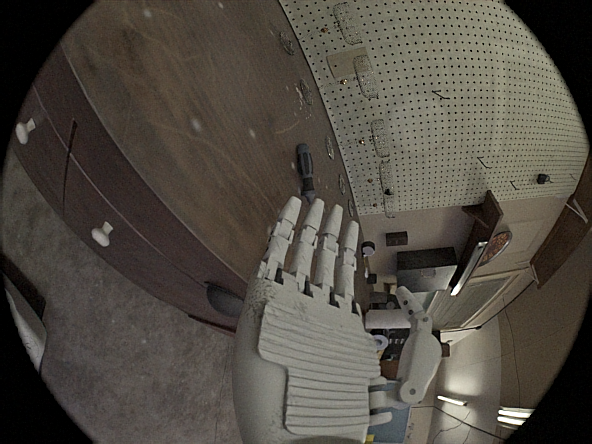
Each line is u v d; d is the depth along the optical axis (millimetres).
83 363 369
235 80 195
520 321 1050
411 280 1050
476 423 1032
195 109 146
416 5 253
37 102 55
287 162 302
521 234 702
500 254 867
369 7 302
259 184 231
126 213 161
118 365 526
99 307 540
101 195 151
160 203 122
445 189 669
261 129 242
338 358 80
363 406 63
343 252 162
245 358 67
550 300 659
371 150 647
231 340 1258
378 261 1187
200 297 349
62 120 76
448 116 468
